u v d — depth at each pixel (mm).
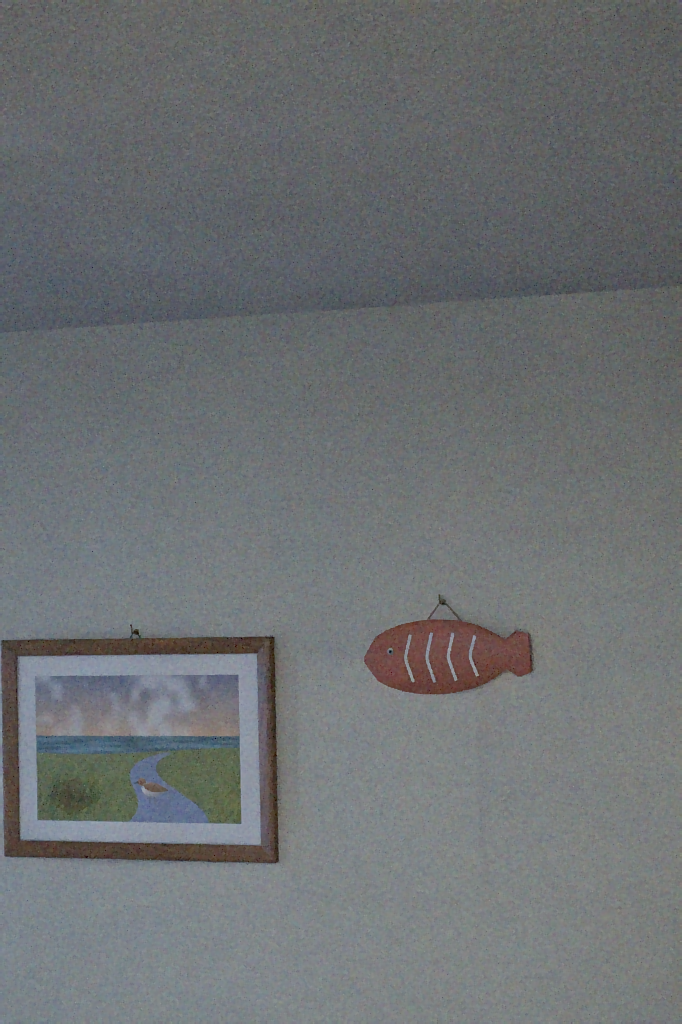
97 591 4270
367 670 4071
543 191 2960
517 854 3959
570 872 3924
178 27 2081
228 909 4150
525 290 3912
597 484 3933
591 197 3012
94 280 3688
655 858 3872
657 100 2429
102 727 4245
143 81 2293
